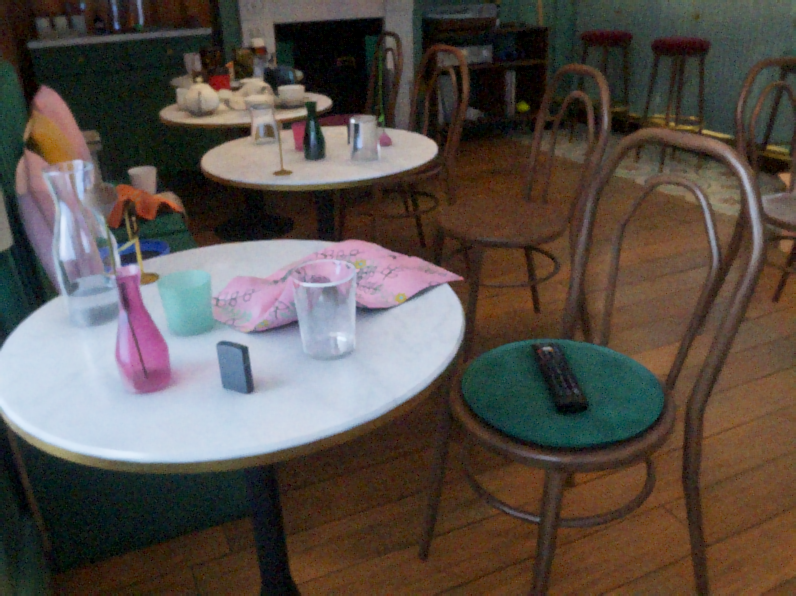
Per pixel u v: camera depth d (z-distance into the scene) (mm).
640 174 4271
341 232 2990
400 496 1723
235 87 3001
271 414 737
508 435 1171
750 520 1599
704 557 1364
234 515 1653
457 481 1766
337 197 4021
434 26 4688
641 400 1206
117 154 4111
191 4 4362
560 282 2850
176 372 821
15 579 1256
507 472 1791
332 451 1893
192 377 810
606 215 3591
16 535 1362
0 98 1830
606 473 1773
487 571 1496
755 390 2088
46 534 1473
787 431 1900
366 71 4611
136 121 4092
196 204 3995
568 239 3293
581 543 1559
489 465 1820
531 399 1216
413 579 1483
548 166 2271
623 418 1161
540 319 2559
